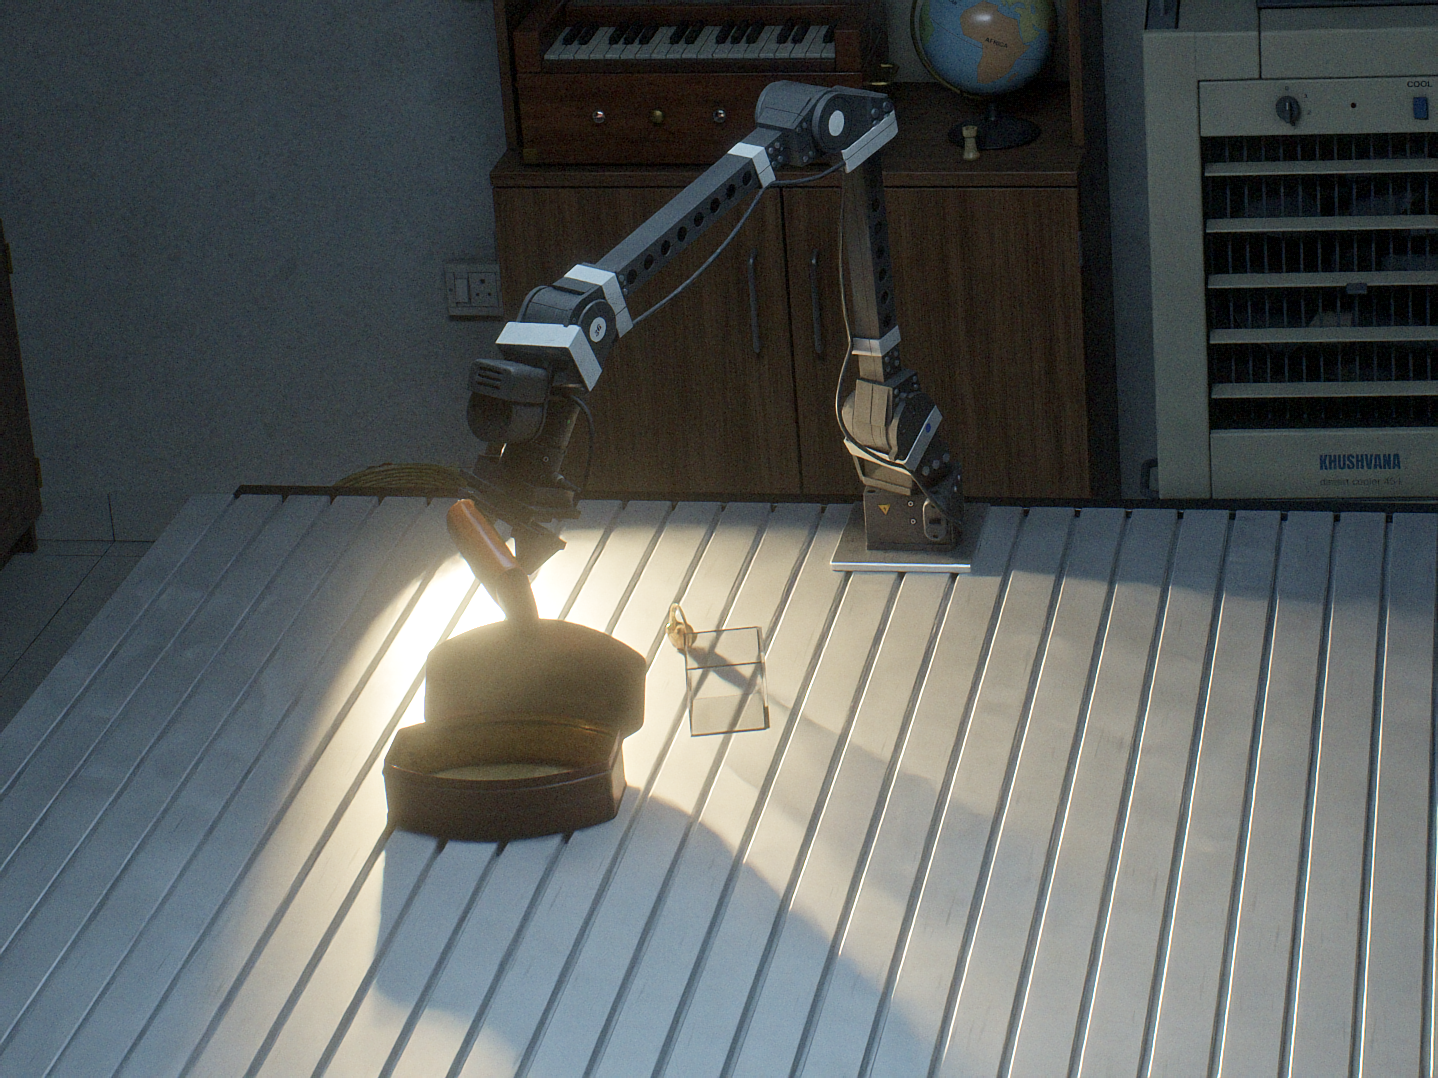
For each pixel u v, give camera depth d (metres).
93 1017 3.066
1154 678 3.556
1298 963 3.075
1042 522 3.912
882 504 3.829
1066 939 3.108
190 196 5.519
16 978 3.131
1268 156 4.858
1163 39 4.749
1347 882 3.174
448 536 3.953
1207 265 4.913
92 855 3.327
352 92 5.430
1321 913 3.128
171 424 5.645
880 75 5.051
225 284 5.557
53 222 5.564
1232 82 4.761
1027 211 4.914
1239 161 4.864
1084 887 3.188
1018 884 3.198
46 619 5.455
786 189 4.952
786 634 3.687
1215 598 3.724
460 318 5.522
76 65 5.477
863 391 3.781
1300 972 3.041
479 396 3.280
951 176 4.912
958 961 3.086
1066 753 3.421
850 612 3.727
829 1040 2.978
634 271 3.430
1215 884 3.182
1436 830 3.275
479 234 5.474
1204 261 4.911
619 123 4.970
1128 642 3.633
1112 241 5.341
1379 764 3.372
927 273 4.962
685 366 5.055
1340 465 4.917
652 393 5.074
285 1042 3.015
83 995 3.099
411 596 3.814
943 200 4.926
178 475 5.672
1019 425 5.014
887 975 3.069
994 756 3.422
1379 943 3.078
